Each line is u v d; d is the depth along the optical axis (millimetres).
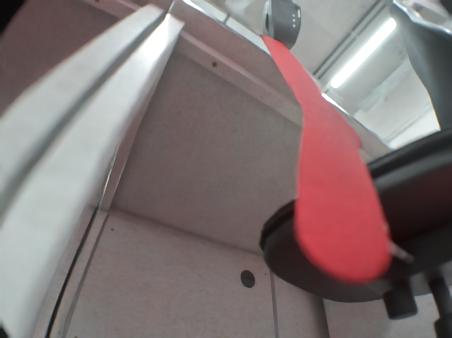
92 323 585
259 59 459
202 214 850
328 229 192
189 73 482
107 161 203
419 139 245
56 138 170
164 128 582
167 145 621
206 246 932
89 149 156
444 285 305
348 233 190
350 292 490
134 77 229
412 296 332
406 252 296
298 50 3242
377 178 260
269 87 486
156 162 667
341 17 2892
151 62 263
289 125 570
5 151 121
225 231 932
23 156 128
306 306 1026
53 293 565
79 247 696
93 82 201
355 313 840
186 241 896
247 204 802
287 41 550
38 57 445
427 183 234
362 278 165
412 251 313
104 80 234
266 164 665
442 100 462
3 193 116
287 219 324
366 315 801
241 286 911
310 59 3328
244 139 603
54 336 509
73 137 154
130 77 226
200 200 790
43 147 151
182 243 882
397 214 276
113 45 243
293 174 692
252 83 465
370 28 2959
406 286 341
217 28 418
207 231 935
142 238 809
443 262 276
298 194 221
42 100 155
